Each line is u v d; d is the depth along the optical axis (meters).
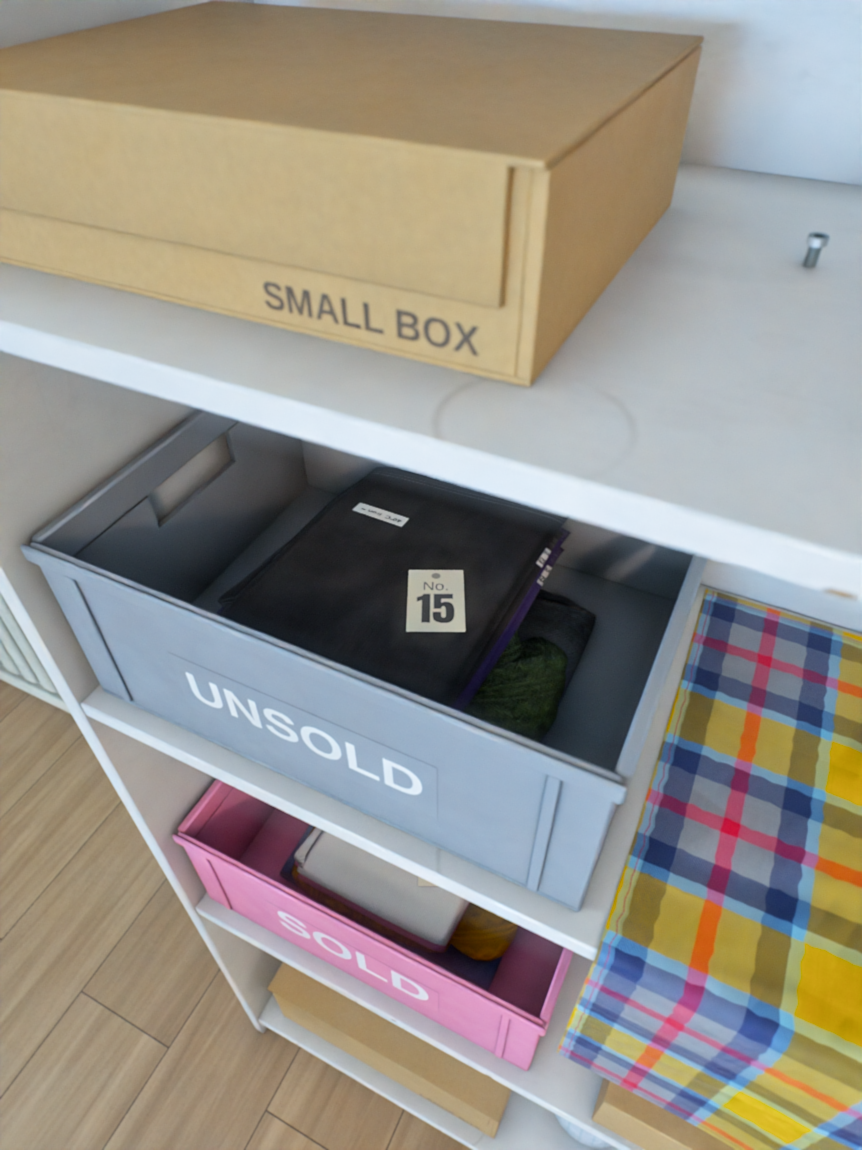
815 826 0.518
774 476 0.243
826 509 0.231
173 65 0.326
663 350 0.303
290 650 0.429
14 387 0.461
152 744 0.582
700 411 0.271
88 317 0.328
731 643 0.637
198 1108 1.155
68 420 0.505
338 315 0.301
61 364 0.325
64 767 1.586
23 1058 1.204
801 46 0.419
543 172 0.231
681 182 0.451
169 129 0.275
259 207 0.279
